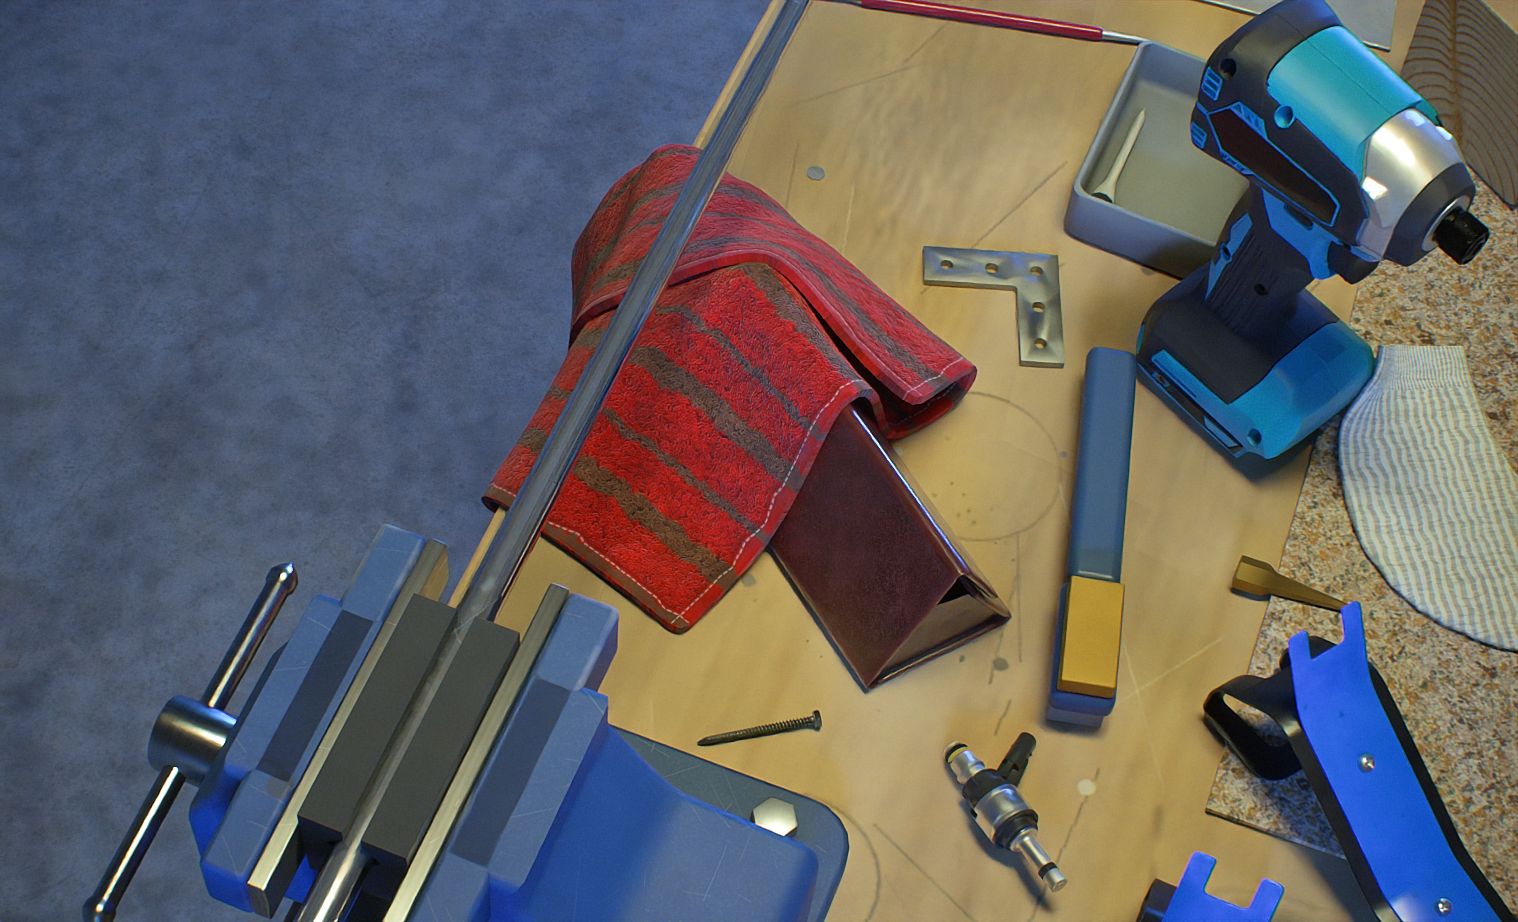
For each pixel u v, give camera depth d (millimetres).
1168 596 985
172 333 2134
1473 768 943
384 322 2156
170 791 851
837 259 1024
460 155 2272
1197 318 1010
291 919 880
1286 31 899
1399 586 986
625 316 889
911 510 924
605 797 812
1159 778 937
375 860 768
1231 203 1103
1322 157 885
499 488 990
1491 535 1002
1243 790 932
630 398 988
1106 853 918
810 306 989
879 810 922
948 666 960
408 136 2281
